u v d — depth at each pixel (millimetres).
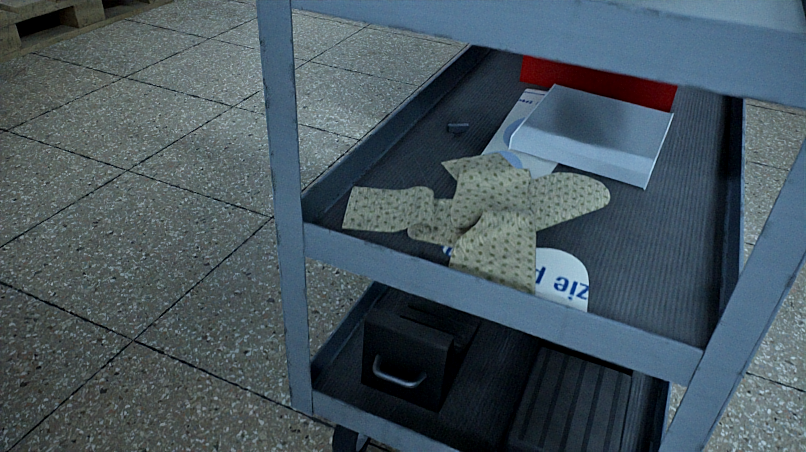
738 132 851
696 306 595
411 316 896
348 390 805
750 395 1002
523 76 1015
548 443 685
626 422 785
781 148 1711
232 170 1486
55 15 2312
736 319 462
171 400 943
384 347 765
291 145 559
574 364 781
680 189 768
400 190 731
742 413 972
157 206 1351
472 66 1067
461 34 442
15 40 1955
